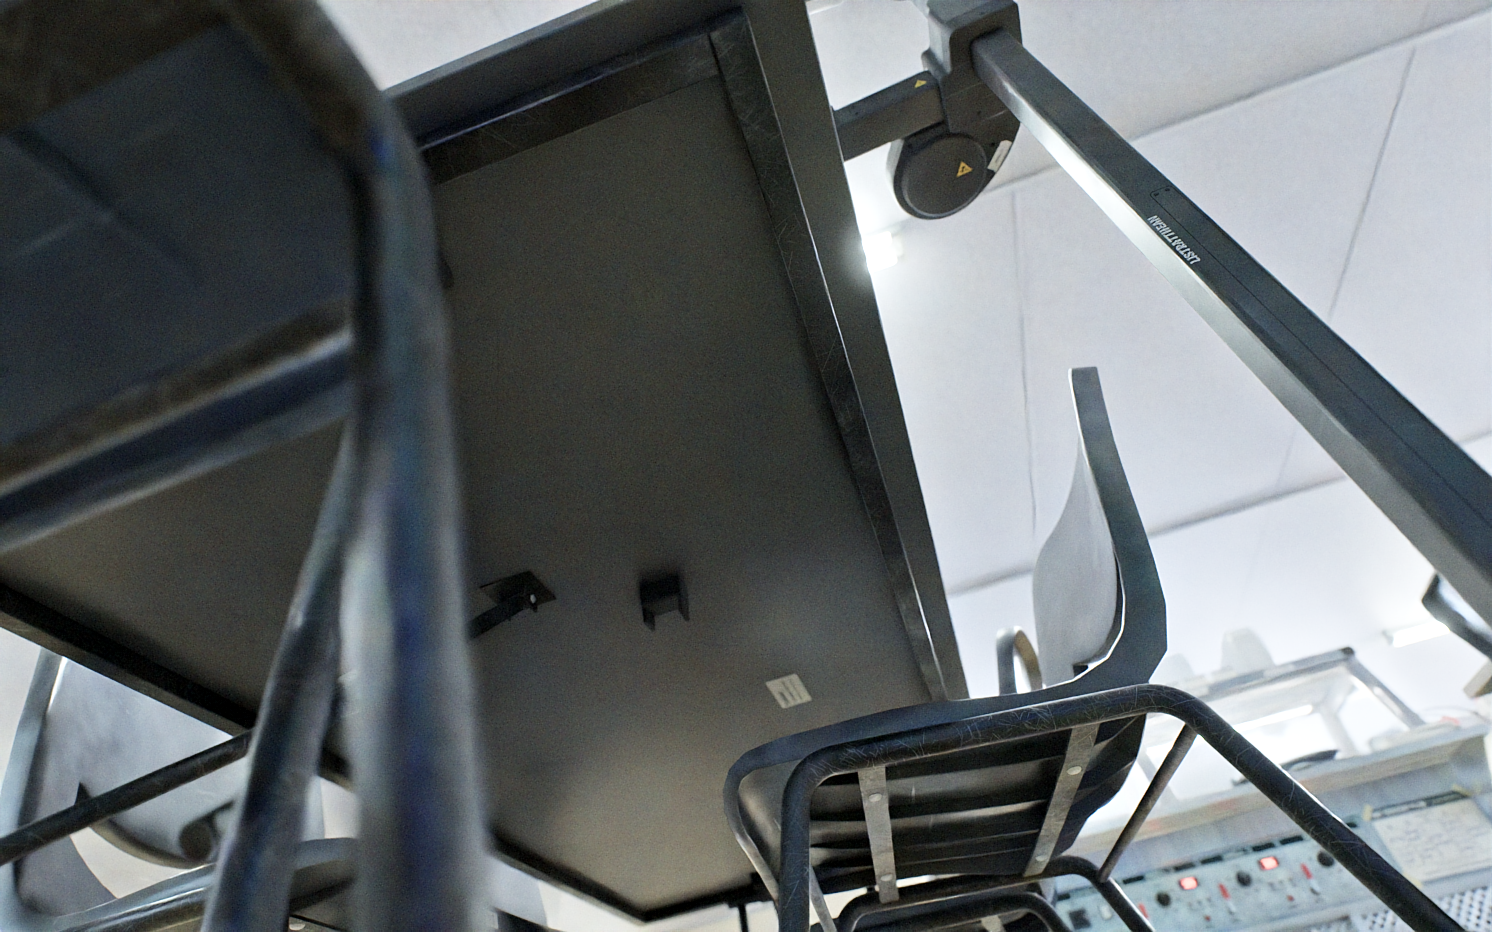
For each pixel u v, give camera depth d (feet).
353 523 0.524
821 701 3.862
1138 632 2.172
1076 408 2.712
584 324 2.055
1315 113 7.915
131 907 2.146
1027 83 2.477
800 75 1.682
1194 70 7.386
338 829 16.606
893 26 6.687
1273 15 7.124
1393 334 10.490
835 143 1.803
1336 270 9.498
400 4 6.021
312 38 0.657
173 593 2.562
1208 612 15.566
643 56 1.543
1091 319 9.458
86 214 0.835
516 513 2.539
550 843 4.669
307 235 0.901
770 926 25.717
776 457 2.538
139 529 2.335
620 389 2.232
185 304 0.928
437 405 0.580
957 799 2.469
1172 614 15.388
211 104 0.790
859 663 3.639
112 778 2.946
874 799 2.245
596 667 3.304
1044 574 3.747
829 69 6.863
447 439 0.569
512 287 1.943
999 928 3.649
